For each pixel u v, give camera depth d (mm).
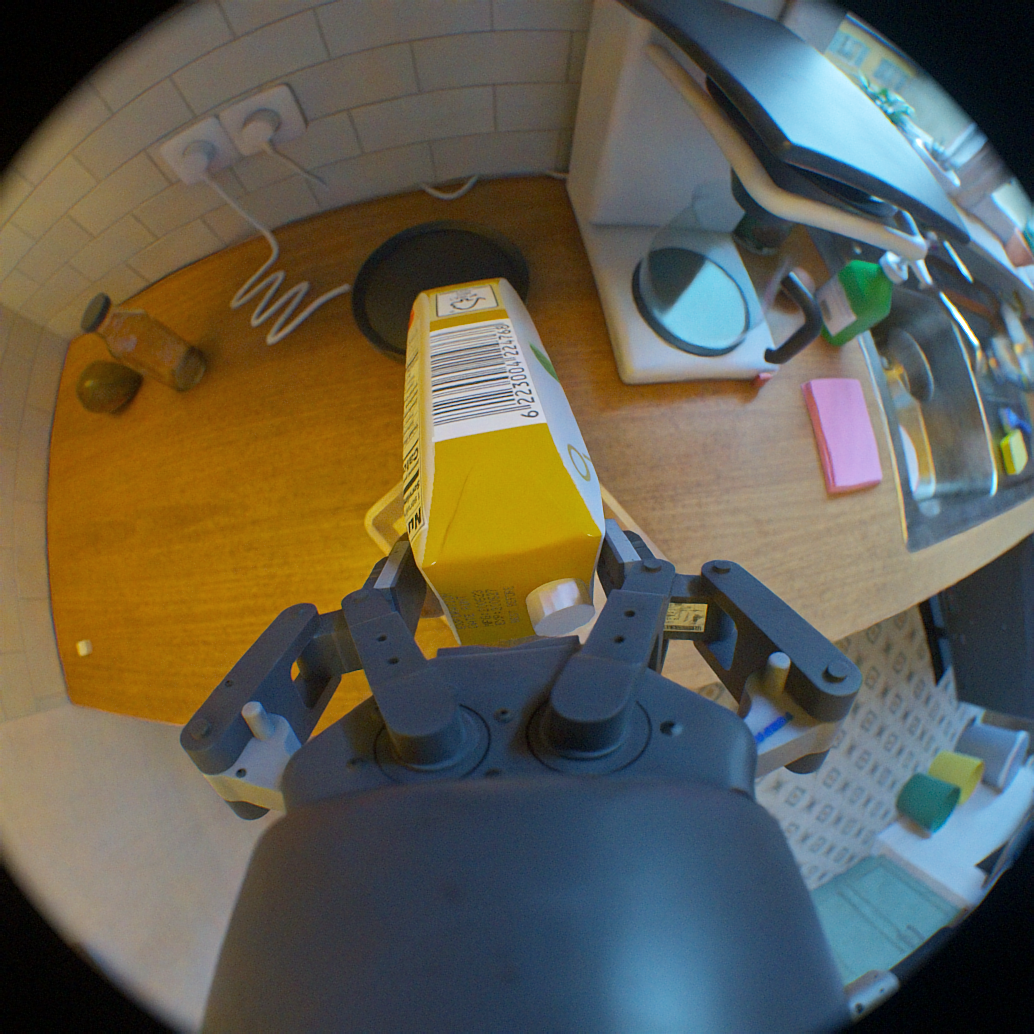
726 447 400
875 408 405
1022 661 658
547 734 66
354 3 138
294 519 396
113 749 440
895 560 389
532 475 129
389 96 273
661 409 403
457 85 275
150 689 380
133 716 376
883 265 268
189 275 424
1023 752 652
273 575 392
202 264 425
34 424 365
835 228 140
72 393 414
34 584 355
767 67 99
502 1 165
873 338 591
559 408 157
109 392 361
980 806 756
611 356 408
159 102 153
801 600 387
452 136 351
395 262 401
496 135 358
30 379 341
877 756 1207
